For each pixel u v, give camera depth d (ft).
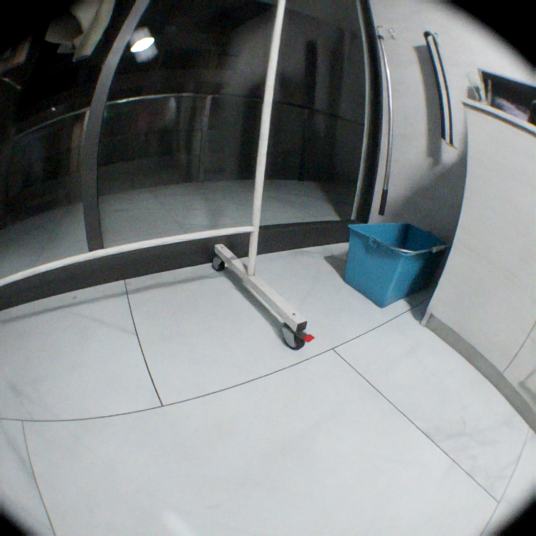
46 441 0.802
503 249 1.281
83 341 1.763
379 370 1.816
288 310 1.921
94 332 1.883
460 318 1.824
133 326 2.033
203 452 1.167
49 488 0.422
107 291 2.420
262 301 2.525
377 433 1.302
